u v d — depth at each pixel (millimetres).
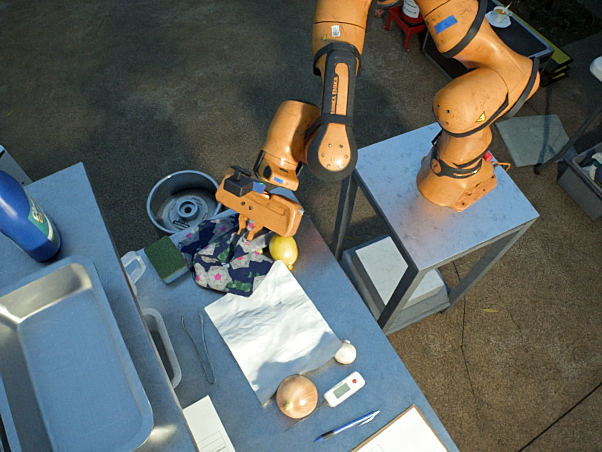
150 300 967
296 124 901
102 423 534
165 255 985
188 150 2233
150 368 570
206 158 2211
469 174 1046
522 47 2183
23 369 550
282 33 2688
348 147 844
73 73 2501
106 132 2284
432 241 1095
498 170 1206
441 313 1844
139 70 2513
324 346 918
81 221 673
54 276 569
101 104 2381
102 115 2342
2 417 474
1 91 2430
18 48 2614
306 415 852
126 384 558
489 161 1132
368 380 895
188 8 2803
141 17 2756
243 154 2227
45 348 576
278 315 943
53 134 2275
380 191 1162
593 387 1702
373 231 2030
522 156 2240
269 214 947
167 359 907
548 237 2034
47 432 523
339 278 1002
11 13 2793
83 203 689
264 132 2299
